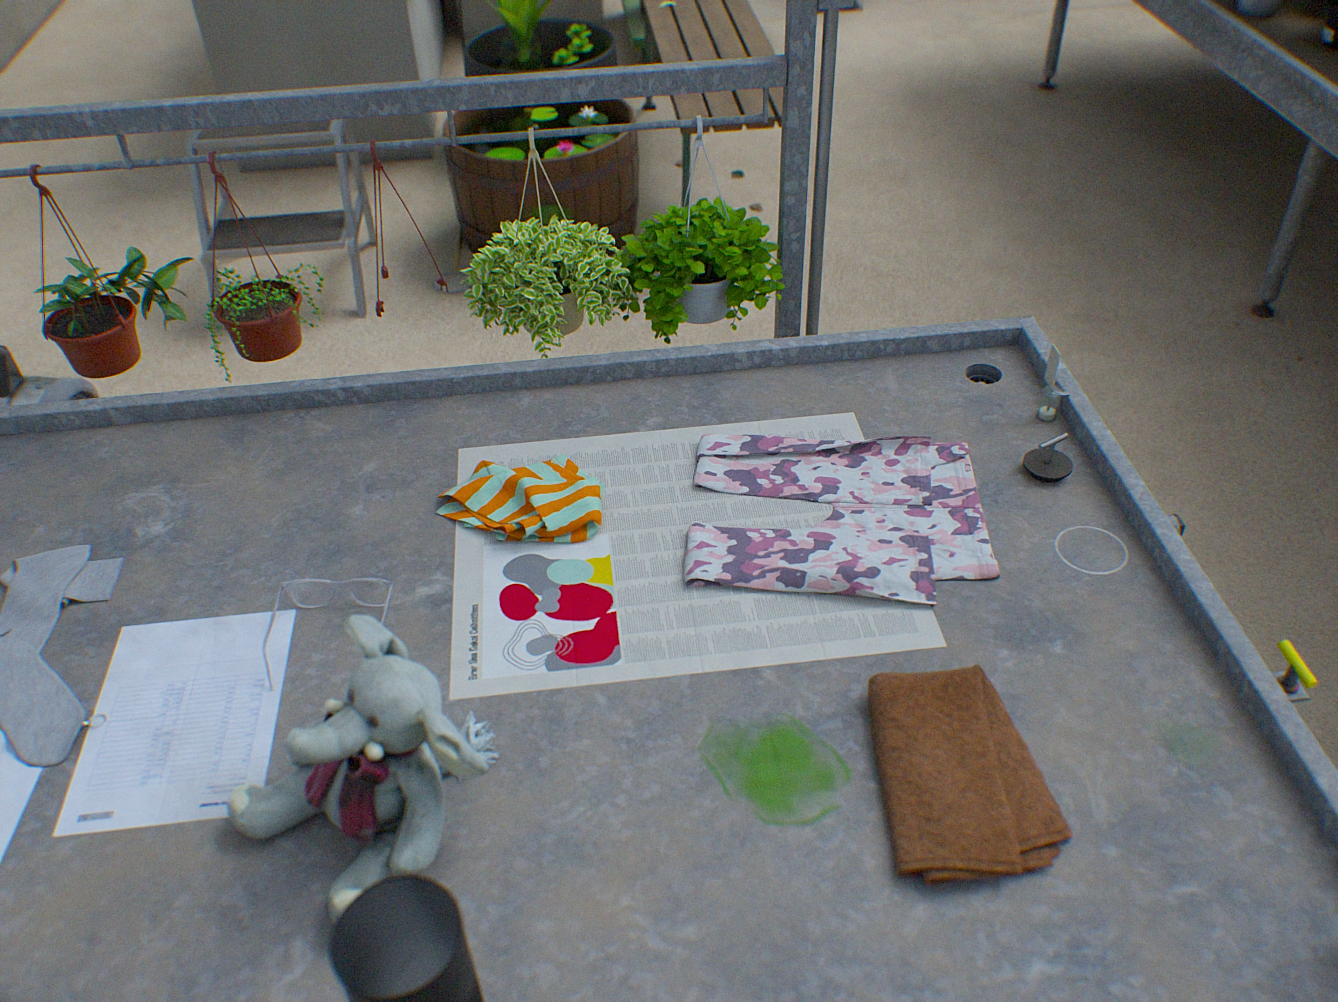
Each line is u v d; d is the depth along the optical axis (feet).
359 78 12.796
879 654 4.443
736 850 3.815
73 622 4.691
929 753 3.959
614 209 11.283
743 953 3.544
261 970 3.545
